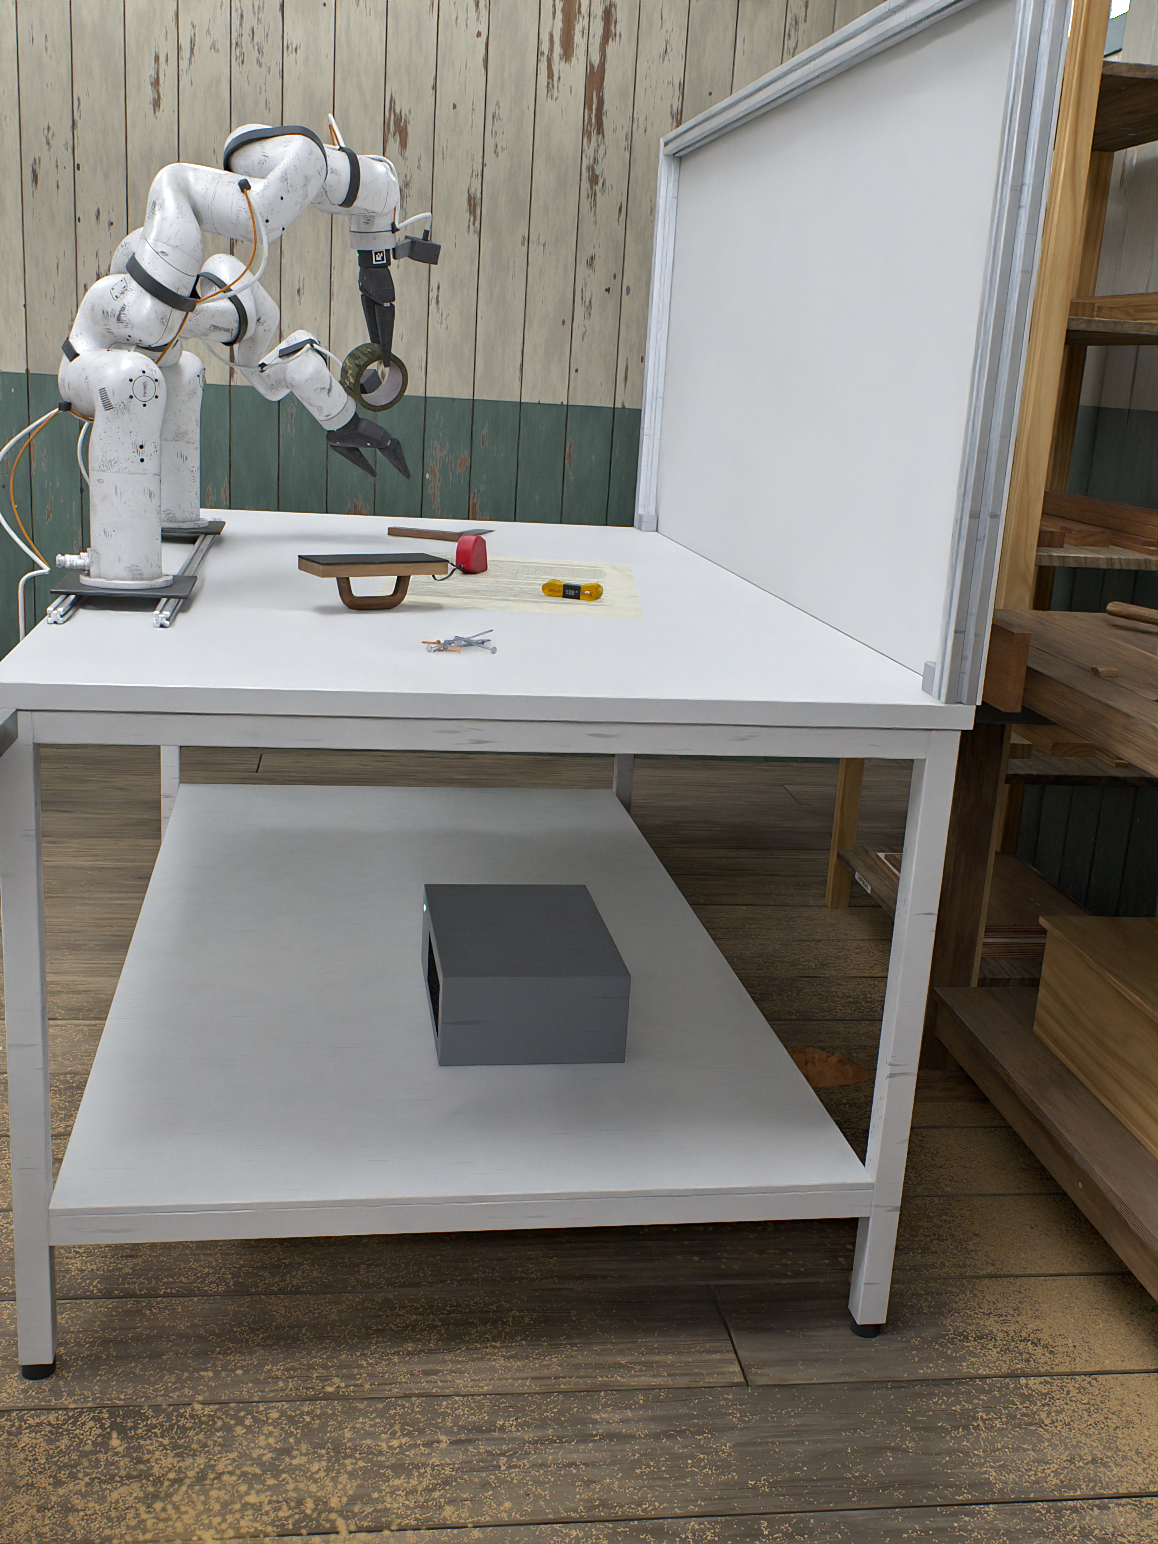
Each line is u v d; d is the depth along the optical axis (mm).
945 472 1915
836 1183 1970
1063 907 3183
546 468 4708
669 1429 1842
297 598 2278
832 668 1989
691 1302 2096
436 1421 1831
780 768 4972
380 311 2528
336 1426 1812
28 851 1689
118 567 2104
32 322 4410
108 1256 2118
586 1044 2252
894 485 2082
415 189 4450
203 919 2731
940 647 1822
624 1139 2047
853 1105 2694
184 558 2620
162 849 3091
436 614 2214
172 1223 1835
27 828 1682
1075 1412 1918
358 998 2439
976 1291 2162
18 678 1645
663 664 1945
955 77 1903
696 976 2612
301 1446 1775
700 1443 1821
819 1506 1732
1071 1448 1853
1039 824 3659
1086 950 2308
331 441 2926
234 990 2440
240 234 2110
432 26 4342
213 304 2500
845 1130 2603
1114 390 3338
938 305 1944
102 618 2021
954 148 1903
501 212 4497
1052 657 2191
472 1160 1969
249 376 2749
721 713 1766
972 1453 1833
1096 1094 2280
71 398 2110
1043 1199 2420
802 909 3670
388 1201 1873
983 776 2572
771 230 2665
